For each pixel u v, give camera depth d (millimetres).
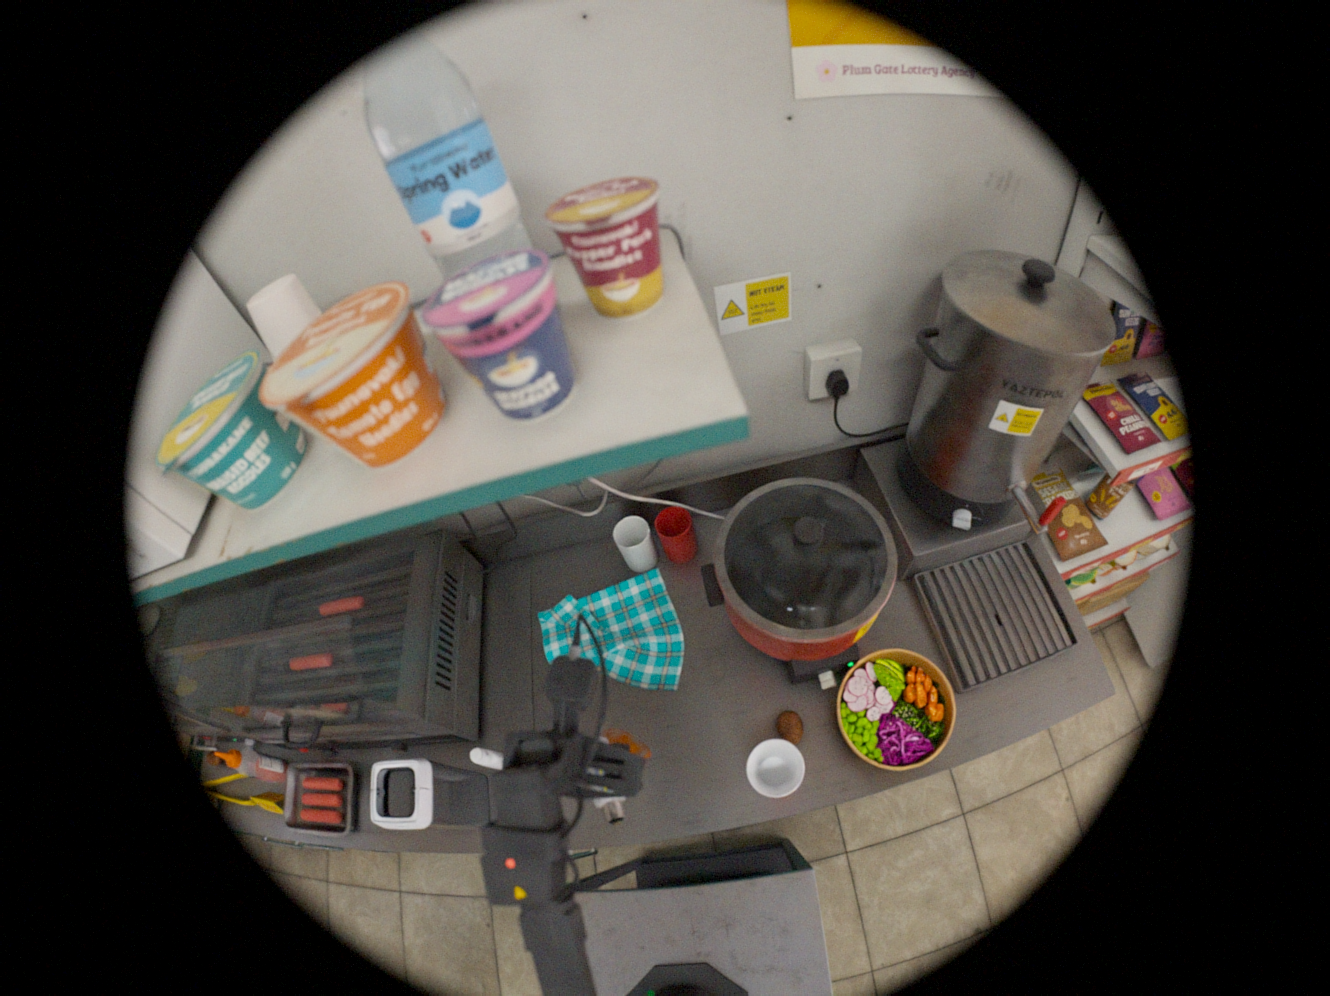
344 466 389
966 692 677
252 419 335
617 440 332
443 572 825
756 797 666
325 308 522
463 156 297
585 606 908
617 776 456
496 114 393
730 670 791
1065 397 468
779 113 428
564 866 334
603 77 381
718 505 963
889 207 528
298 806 754
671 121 428
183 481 371
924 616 767
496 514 927
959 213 534
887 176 493
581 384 376
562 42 345
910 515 774
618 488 920
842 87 402
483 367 306
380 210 445
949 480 663
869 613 610
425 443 377
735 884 635
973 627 714
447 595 819
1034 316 438
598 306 412
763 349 702
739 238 553
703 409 333
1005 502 654
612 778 434
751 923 594
